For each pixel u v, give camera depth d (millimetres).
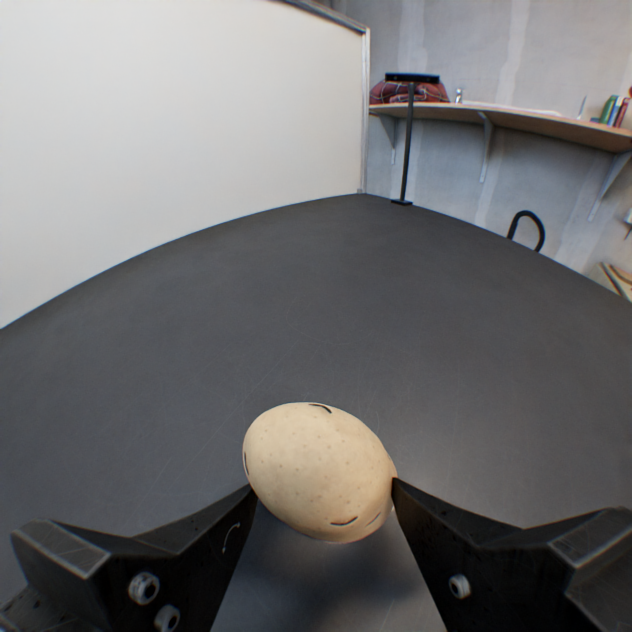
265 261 376
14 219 229
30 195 234
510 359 197
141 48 218
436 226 532
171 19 208
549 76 429
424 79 415
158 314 279
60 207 291
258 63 372
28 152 195
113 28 164
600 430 113
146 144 352
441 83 683
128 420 160
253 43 330
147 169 386
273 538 103
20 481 92
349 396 184
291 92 472
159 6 179
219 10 239
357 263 360
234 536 58
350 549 97
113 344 235
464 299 282
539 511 87
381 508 74
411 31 689
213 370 207
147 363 213
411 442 149
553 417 138
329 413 77
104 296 331
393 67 912
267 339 238
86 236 362
